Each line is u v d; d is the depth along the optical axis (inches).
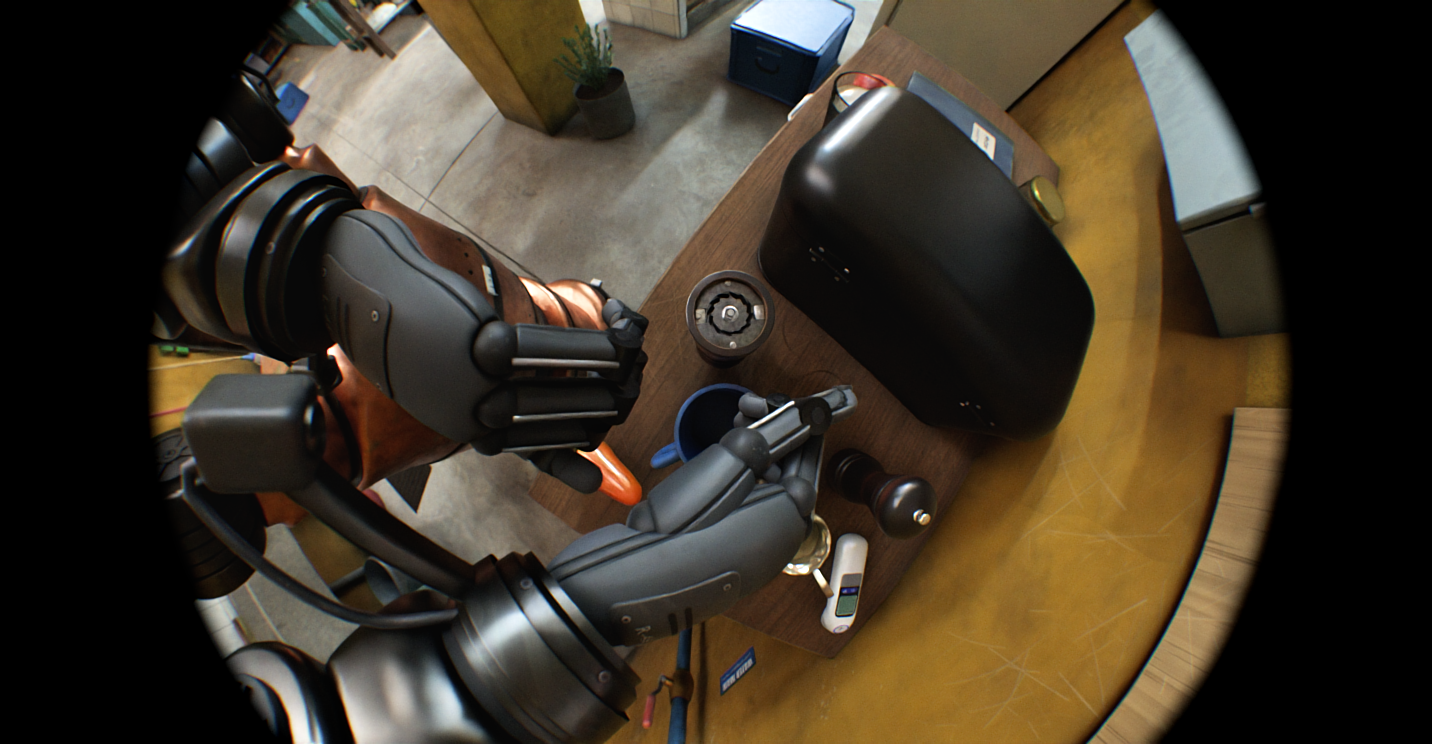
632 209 45.54
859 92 11.10
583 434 4.29
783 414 4.54
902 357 10.59
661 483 3.85
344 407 7.56
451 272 2.68
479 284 13.56
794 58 36.81
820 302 11.95
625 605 2.86
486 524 43.37
